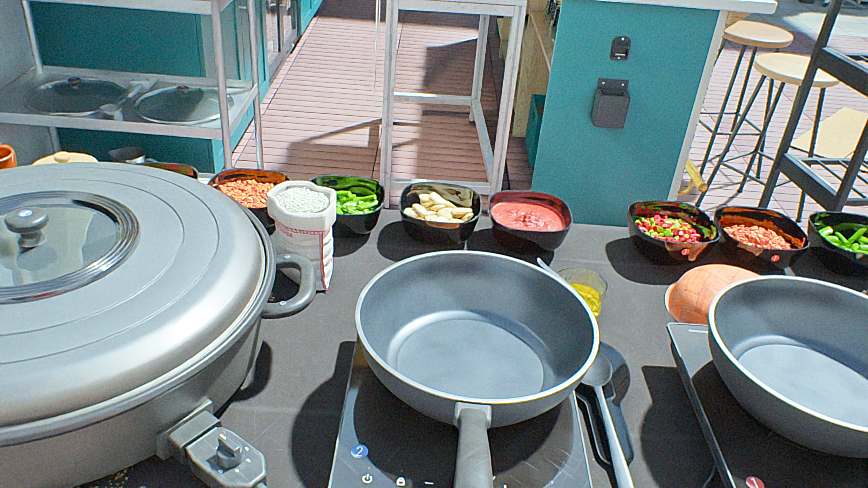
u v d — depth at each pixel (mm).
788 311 1064
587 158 2810
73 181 1087
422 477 813
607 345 1102
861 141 2111
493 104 4021
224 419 947
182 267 924
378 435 861
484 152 3152
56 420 744
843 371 1012
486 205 3044
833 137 3948
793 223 1366
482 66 3588
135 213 1018
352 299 1184
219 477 804
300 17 4418
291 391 998
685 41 2562
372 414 888
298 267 1044
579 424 897
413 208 1334
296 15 4382
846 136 3974
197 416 871
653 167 2823
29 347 782
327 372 1035
